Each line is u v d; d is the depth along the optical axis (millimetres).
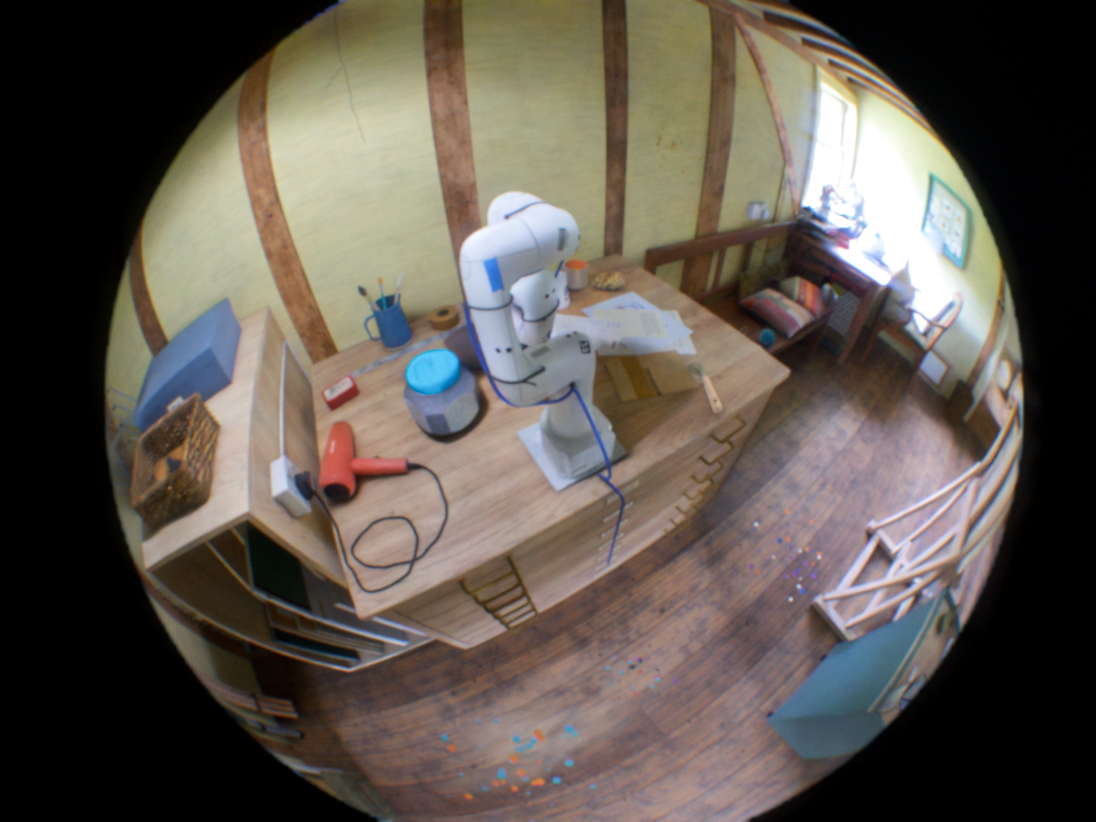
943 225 1377
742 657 1105
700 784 716
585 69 842
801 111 1347
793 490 1604
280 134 539
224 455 466
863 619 938
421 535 658
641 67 901
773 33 853
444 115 767
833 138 1812
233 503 405
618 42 790
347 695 976
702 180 1402
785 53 987
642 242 1477
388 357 1023
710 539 1477
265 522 439
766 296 1860
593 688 1084
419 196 904
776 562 1367
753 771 698
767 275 1995
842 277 2108
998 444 547
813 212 1793
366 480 741
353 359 1028
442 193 929
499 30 634
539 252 455
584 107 946
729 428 986
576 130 996
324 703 917
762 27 817
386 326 985
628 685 1084
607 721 986
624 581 1378
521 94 828
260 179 584
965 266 1320
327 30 348
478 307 462
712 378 930
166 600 510
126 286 330
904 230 1816
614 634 1230
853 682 590
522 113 876
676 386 908
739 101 1163
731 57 956
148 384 456
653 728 949
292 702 862
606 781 792
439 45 595
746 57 977
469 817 610
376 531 660
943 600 474
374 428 842
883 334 2451
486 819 614
